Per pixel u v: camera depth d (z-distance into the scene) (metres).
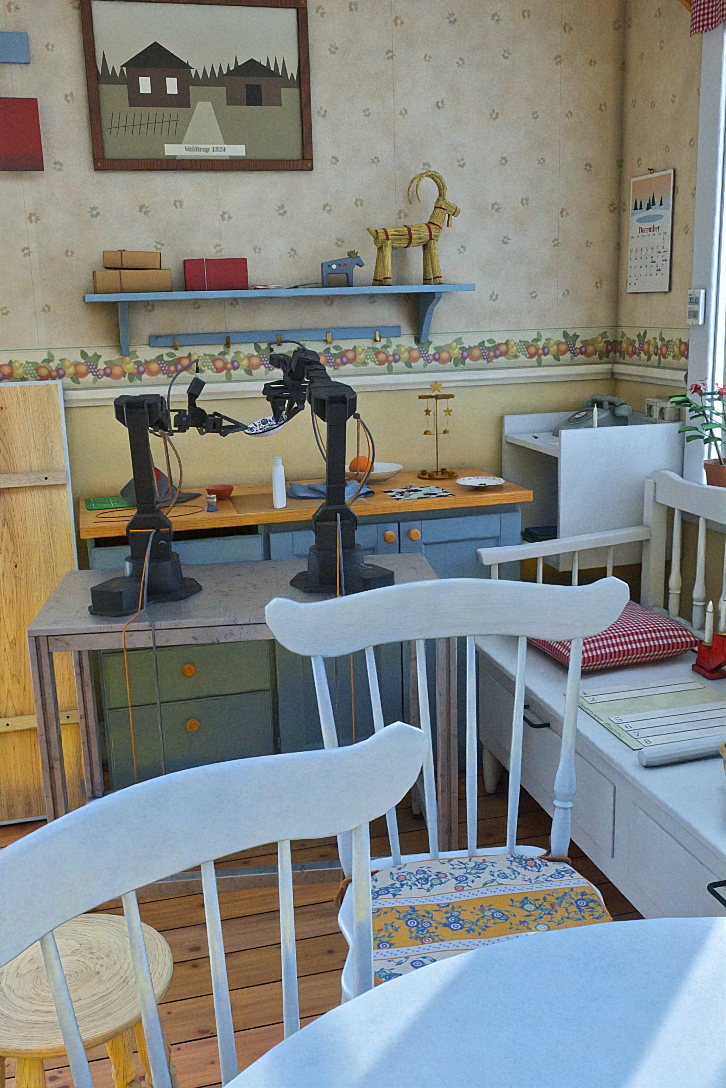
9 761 2.852
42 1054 1.351
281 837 1.100
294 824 1.107
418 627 1.726
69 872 0.968
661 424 2.984
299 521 2.790
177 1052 1.974
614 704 2.368
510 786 1.771
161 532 2.352
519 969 1.006
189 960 2.252
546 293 3.274
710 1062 0.878
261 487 3.076
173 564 2.346
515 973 1.001
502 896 1.625
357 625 1.701
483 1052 0.898
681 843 1.931
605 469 2.969
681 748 2.065
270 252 3.026
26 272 2.866
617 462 2.974
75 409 2.981
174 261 2.962
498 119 3.113
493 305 3.238
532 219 3.209
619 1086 0.855
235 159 2.932
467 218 3.155
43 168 2.775
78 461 3.015
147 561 2.209
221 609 2.236
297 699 2.881
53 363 2.937
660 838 1.994
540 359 3.318
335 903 1.761
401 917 1.586
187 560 2.713
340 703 2.925
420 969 1.011
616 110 3.202
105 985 1.471
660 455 3.005
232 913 2.418
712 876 1.828
